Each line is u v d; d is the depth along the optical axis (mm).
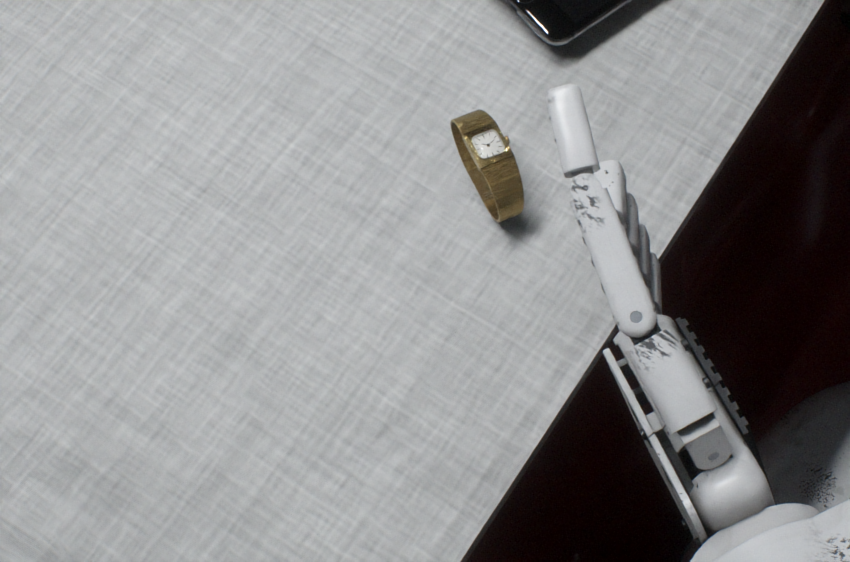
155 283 632
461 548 582
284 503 590
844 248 1438
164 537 583
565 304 629
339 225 645
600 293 632
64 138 663
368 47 686
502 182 615
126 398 608
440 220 646
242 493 591
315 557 580
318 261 637
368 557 580
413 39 688
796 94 1516
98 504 588
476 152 615
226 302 628
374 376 614
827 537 418
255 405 608
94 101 672
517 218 647
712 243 1439
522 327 624
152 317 625
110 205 648
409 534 585
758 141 1491
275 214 647
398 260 638
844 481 945
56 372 613
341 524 586
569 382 614
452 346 620
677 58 685
